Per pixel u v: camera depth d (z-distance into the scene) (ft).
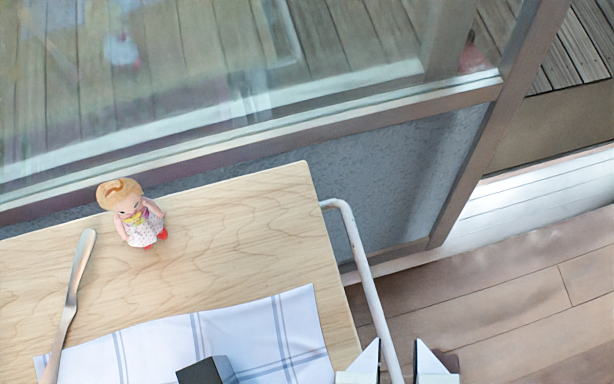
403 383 1.774
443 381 1.184
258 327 1.668
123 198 1.457
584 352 3.819
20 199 1.979
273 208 1.818
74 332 1.659
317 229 1.789
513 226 4.194
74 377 1.600
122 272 1.737
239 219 1.804
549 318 3.926
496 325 3.918
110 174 2.015
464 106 2.246
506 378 3.766
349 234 1.975
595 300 3.966
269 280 1.727
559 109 4.594
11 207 1.967
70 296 1.673
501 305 3.974
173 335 1.657
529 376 3.765
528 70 2.104
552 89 4.711
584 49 4.851
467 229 4.190
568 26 4.954
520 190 4.308
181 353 1.636
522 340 3.869
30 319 1.671
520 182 4.334
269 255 1.758
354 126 2.156
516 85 2.191
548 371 3.773
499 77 2.163
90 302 1.697
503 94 2.232
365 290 1.903
